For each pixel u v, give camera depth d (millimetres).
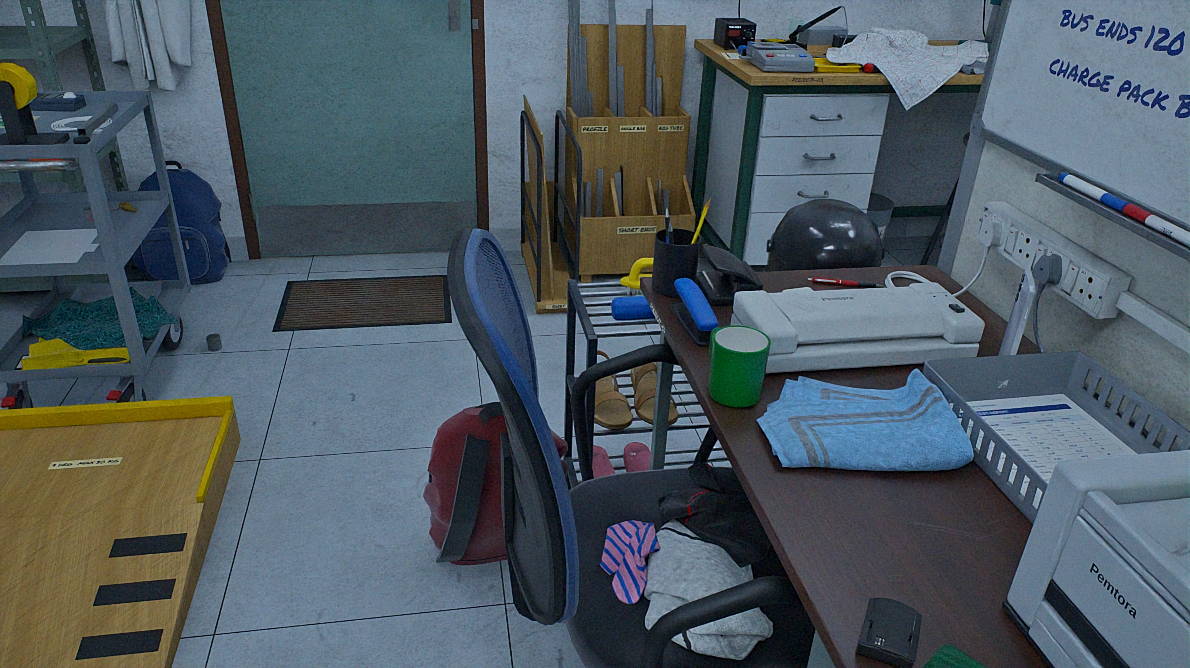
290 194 3322
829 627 876
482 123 3314
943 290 1422
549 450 1002
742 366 1189
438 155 3349
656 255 1521
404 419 2484
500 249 1313
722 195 3285
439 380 2676
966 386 1266
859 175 3004
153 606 1768
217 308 3043
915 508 1046
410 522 2101
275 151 3235
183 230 3062
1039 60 1378
